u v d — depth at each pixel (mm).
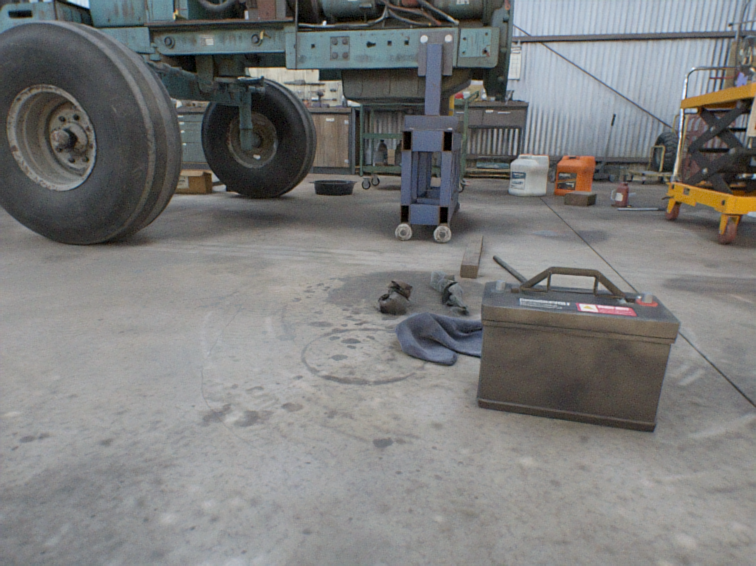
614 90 6719
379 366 1121
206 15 2907
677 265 2093
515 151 7247
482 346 921
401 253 2241
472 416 923
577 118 6951
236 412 925
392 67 2578
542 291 950
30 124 2247
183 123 7345
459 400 979
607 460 800
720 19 6308
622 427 887
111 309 1464
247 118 3869
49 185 2230
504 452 817
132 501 696
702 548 629
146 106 2064
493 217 3341
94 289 1652
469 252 2040
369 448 823
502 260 2046
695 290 1738
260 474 755
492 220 3213
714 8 6285
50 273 1836
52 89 2099
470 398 987
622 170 7019
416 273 1908
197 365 1113
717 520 676
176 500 699
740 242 2606
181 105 8120
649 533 652
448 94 2817
